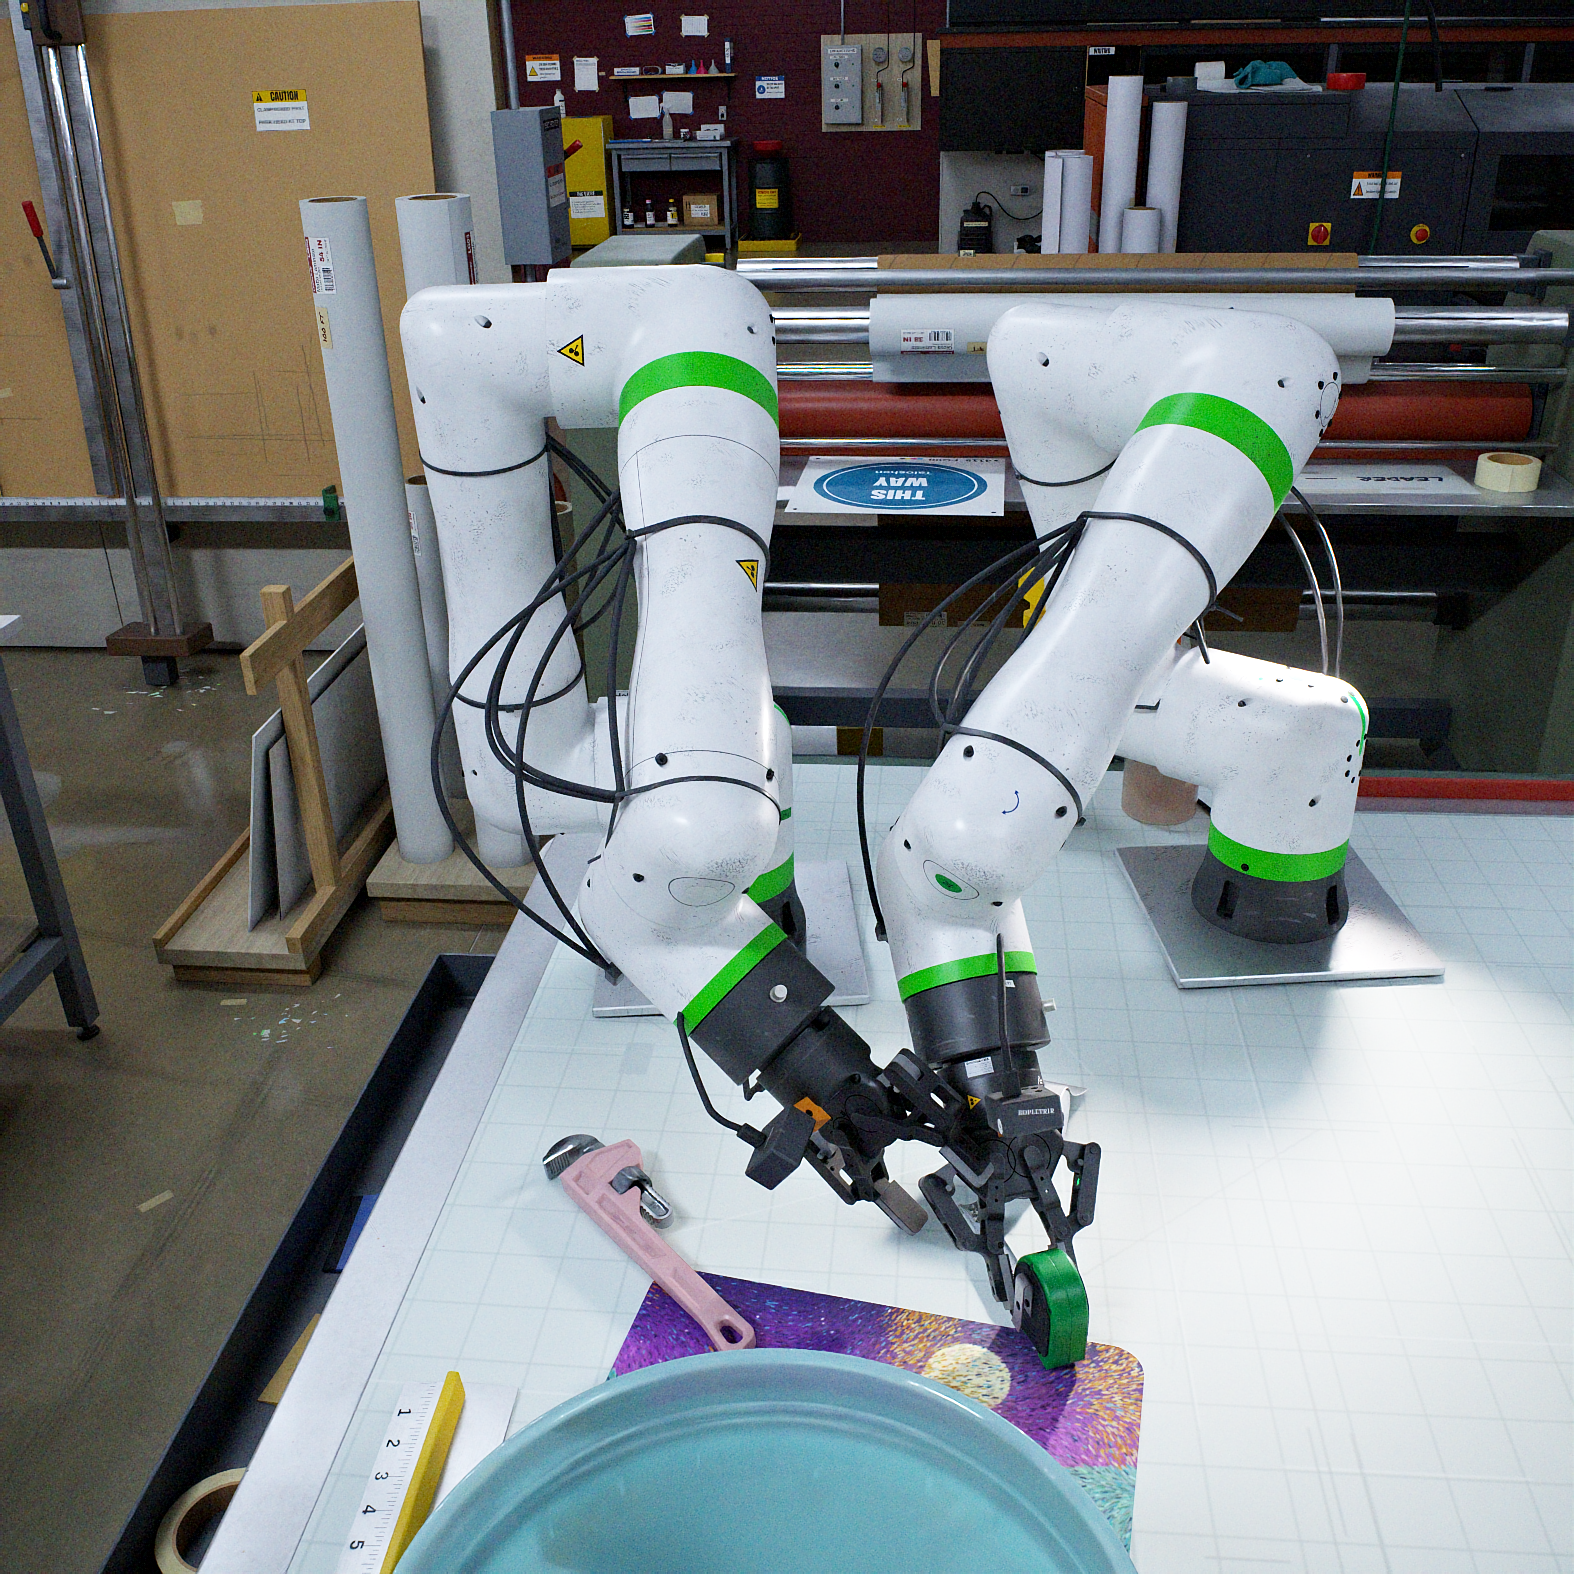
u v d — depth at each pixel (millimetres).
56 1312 2322
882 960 1499
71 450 4370
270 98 3938
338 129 3953
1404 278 2818
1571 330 2746
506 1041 1399
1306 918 1477
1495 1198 1176
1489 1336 1053
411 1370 1050
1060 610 1066
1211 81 5038
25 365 4285
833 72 12827
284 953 3048
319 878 3197
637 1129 1277
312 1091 2805
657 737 982
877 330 2845
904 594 3529
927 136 13102
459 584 1288
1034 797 991
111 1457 2079
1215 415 1097
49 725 4342
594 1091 1324
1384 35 10183
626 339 1148
